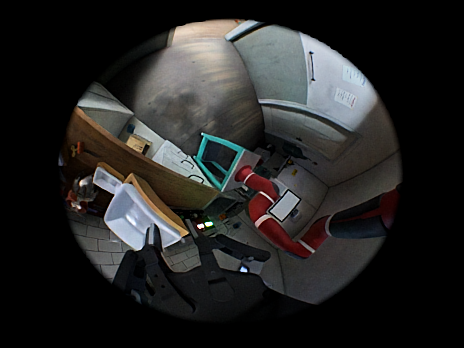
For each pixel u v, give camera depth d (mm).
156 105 354
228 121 1132
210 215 976
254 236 1299
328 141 630
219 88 591
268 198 422
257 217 360
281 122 1275
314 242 85
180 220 77
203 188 472
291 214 399
